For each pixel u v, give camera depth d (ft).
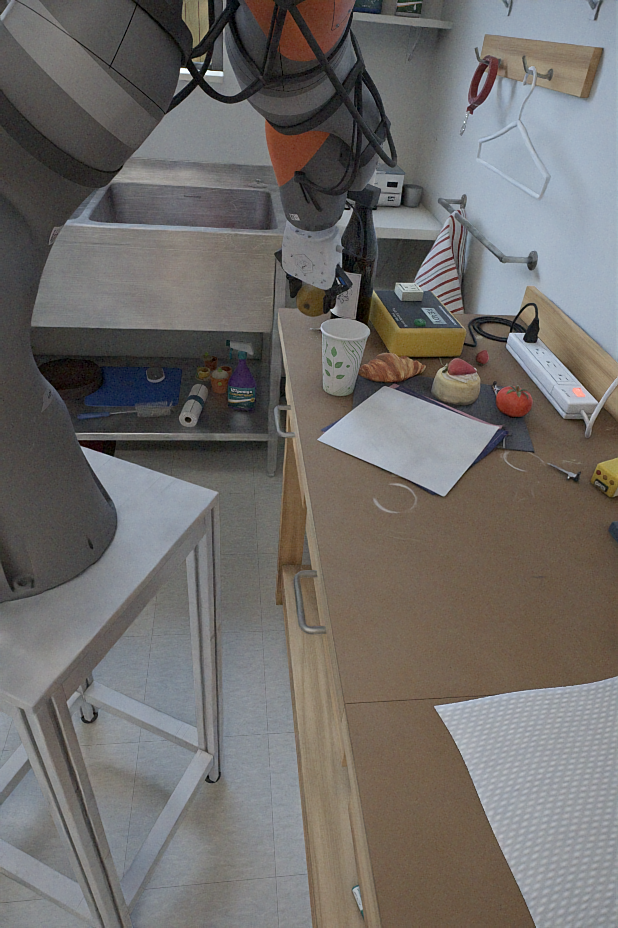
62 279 5.680
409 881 1.478
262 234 5.610
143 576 2.466
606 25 3.614
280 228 5.785
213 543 3.074
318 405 3.232
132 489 2.894
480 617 2.156
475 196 5.538
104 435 6.829
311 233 3.191
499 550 2.441
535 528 2.567
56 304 5.817
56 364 7.665
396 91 6.804
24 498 2.206
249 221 7.147
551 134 4.233
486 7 5.286
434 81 6.623
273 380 6.636
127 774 4.492
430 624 2.114
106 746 4.646
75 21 1.497
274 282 5.987
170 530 2.691
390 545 2.416
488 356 3.732
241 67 2.081
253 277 5.865
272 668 5.307
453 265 5.470
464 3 5.776
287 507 5.125
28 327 1.928
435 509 2.616
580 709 1.887
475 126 5.531
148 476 2.982
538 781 1.697
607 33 3.605
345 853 3.678
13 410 1.988
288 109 2.218
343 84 2.222
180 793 3.981
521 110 4.246
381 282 8.142
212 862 4.075
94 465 3.018
